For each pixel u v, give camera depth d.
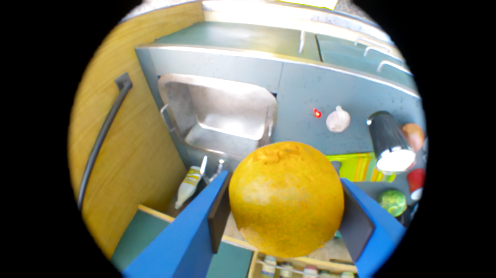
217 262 0.458
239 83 0.394
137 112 0.467
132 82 0.419
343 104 0.362
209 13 0.643
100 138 0.339
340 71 0.310
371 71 0.350
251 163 0.055
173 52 0.375
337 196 0.051
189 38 0.449
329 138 0.450
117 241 0.463
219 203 0.056
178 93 0.539
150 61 0.410
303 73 0.337
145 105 0.492
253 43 0.422
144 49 0.385
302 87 0.362
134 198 0.527
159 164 0.635
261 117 0.599
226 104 0.597
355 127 0.398
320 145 0.480
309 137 0.468
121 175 0.454
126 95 0.386
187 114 0.628
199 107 0.645
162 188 0.689
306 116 0.417
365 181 0.547
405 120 0.336
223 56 0.355
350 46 0.496
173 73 0.424
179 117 0.586
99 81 0.320
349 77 0.313
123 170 0.459
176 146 0.715
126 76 0.388
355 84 0.320
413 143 0.299
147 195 0.596
